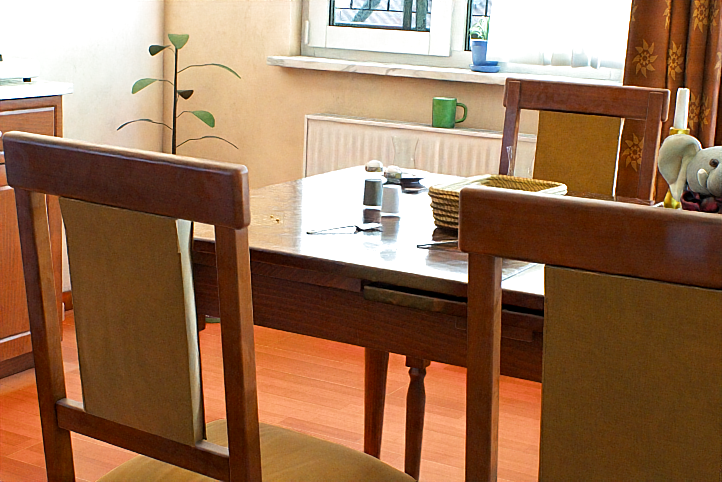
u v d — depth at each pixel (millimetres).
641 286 1255
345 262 1840
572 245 1276
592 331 1297
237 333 1455
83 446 3099
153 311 1526
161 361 1544
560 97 2921
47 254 1643
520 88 2966
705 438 1273
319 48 4366
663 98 2808
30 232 1622
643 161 2830
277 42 4359
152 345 1543
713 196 1760
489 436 1393
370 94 4210
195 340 1525
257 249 1913
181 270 1485
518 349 1797
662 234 1228
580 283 1286
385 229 2094
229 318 1456
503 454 3166
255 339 4079
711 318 1233
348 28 4277
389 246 1960
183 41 4097
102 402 1635
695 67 3286
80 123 4268
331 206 2286
